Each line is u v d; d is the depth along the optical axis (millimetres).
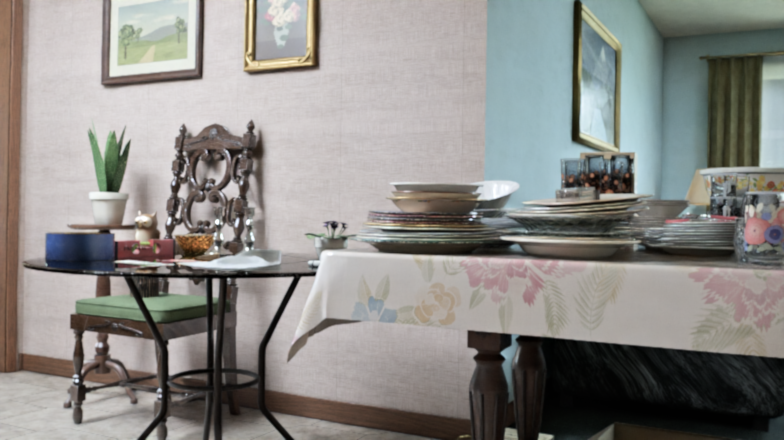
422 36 2953
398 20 3001
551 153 3619
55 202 3895
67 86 3862
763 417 3025
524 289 1497
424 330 2939
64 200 3864
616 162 4970
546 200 1791
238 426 3023
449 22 2902
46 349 3918
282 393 3225
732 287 1324
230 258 2047
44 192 3934
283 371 3238
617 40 4751
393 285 1626
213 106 3424
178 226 3513
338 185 3121
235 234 3197
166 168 3549
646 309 1387
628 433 2413
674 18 6081
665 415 3296
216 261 2014
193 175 3373
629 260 1538
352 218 3089
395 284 1625
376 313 1640
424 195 1720
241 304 3343
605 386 3285
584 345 3330
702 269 1352
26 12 3987
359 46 3081
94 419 3080
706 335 1333
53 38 3914
